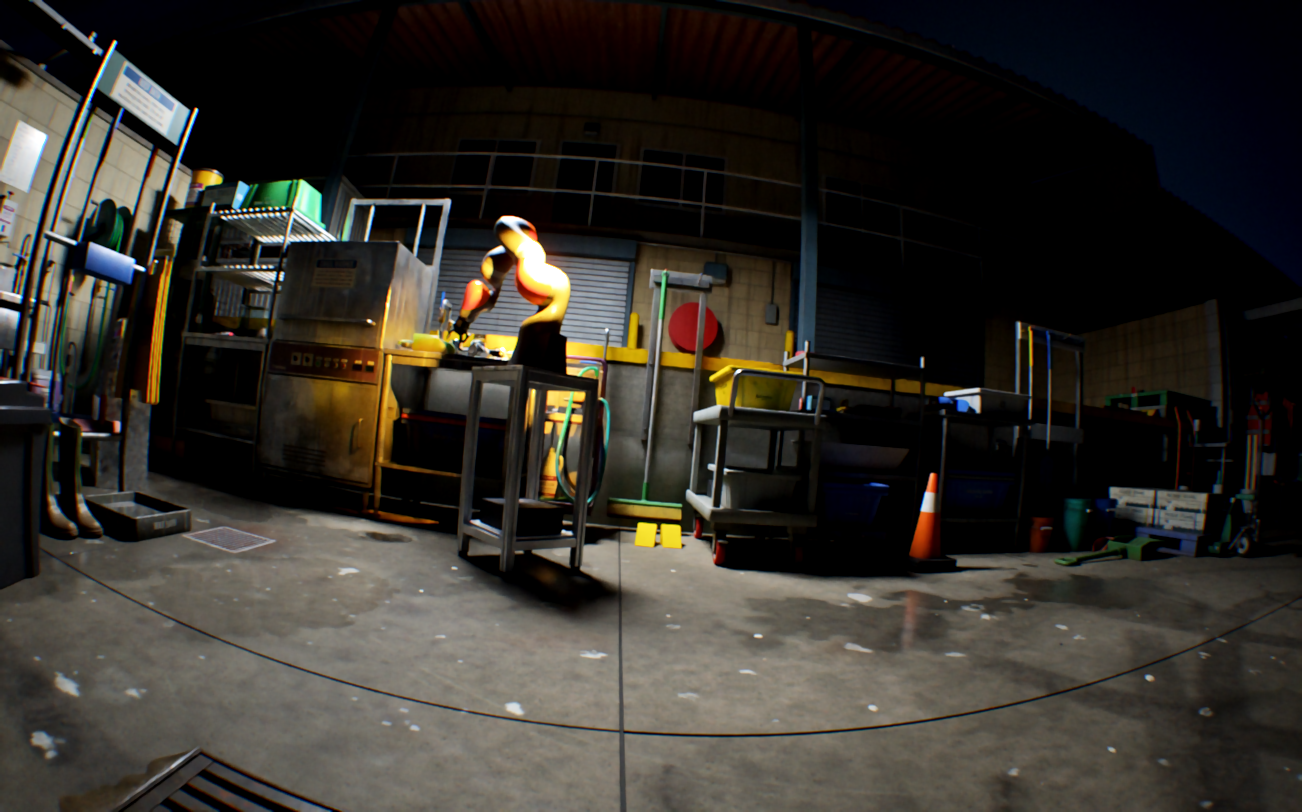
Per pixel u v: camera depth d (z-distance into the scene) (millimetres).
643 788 773
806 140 5545
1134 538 2807
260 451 2755
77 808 285
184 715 622
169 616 953
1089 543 3108
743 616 1820
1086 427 3718
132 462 1983
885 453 3170
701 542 3243
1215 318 3934
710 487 3383
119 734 478
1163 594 1665
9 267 1759
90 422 1516
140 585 1043
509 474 2063
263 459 2754
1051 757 717
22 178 1700
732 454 3616
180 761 503
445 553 2261
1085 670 1092
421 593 1669
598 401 3449
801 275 5533
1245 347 3892
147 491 2045
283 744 670
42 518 1064
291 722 745
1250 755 408
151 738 516
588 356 3496
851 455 3173
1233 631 1013
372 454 2787
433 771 730
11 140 1504
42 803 248
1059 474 3682
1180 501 2659
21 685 414
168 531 1532
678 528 3111
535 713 1007
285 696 825
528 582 2010
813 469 2670
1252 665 735
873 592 2184
